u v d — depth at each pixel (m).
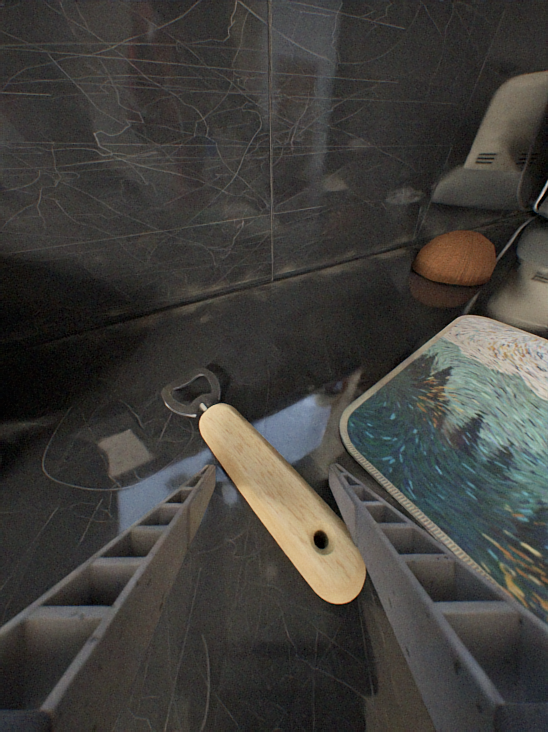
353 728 0.076
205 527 0.116
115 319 0.251
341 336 0.229
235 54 0.180
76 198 0.183
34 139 0.157
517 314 0.254
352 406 0.165
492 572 0.101
